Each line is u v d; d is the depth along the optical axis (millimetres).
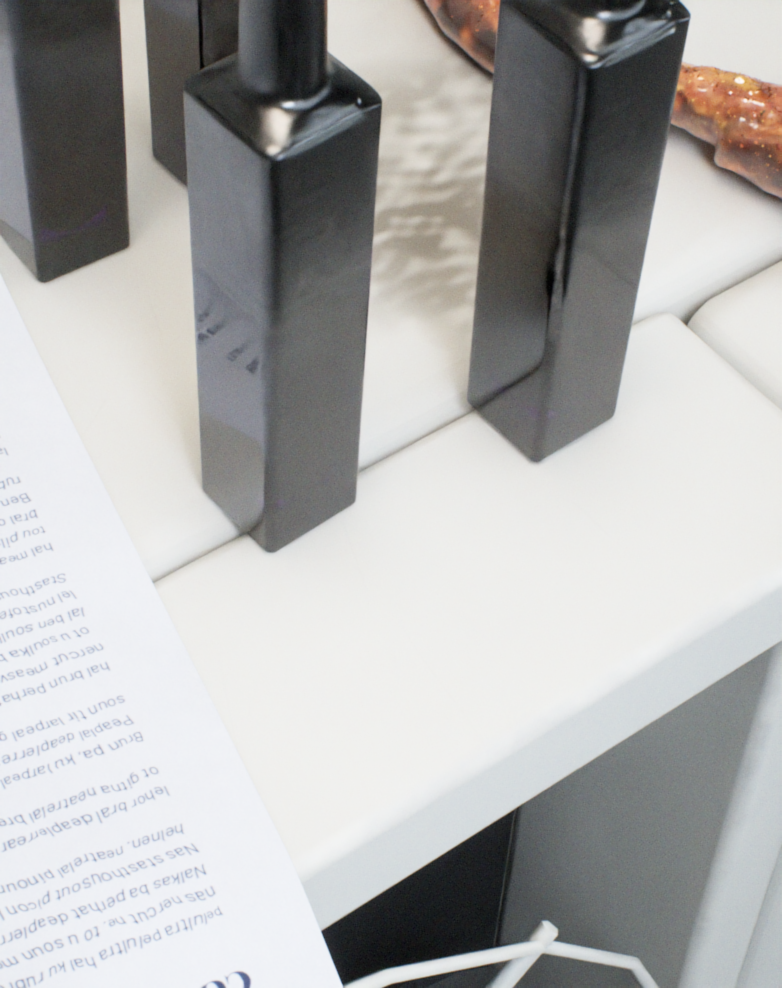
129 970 420
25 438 500
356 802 445
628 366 521
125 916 426
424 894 673
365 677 464
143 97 573
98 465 496
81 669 461
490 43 573
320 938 430
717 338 532
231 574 479
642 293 538
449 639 470
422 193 554
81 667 462
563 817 648
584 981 688
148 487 493
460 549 485
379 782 448
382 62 585
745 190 560
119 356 517
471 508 493
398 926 677
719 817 573
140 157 559
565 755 475
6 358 514
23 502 488
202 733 453
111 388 511
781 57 592
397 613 474
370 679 463
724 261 548
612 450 505
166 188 552
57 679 460
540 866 676
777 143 543
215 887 431
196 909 428
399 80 581
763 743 544
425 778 449
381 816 444
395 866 459
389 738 454
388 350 521
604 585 481
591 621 475
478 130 570
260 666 464
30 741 450
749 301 536
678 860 602
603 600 478
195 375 514
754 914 625
